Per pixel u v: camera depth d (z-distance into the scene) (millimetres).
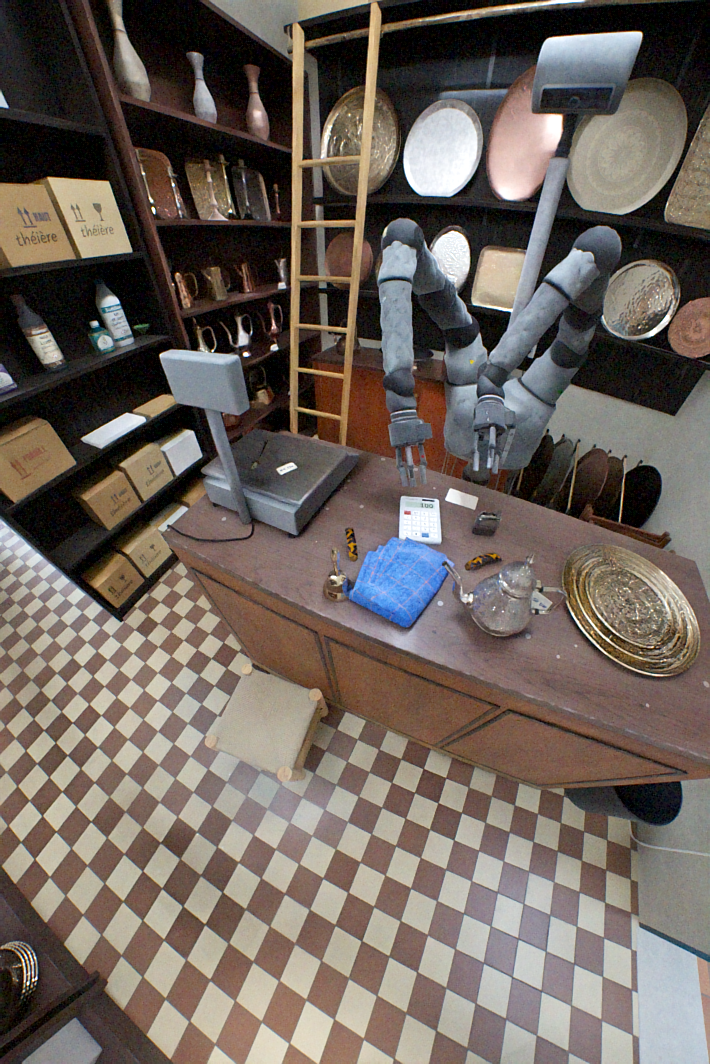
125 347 1155
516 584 503
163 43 879
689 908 676
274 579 676
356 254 1352
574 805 1041
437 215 1474
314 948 762
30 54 625
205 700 1291
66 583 1646
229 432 1887
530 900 847
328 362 1997
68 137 722
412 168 1334
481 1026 647
